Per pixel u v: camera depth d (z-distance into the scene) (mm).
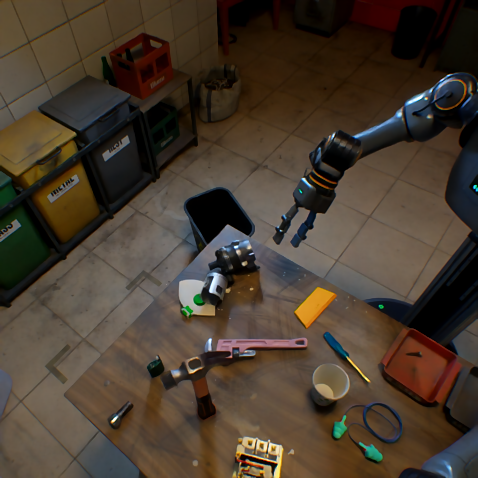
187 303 1104
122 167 2338
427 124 884
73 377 1907
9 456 1724
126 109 2121
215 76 2952
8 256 2000
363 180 2526
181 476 872
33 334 2050
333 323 1055
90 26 2127
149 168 2530
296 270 1157
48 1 1890
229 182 2588
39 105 2122
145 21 2395
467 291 1211
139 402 969
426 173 2527
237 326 1067
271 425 921
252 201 2481
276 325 1062
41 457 1714
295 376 982
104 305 2123
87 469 1676
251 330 1058
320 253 2228
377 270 2143
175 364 1018
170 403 963
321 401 896
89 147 2017
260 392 965
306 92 3095
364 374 974
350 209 2396
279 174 2602
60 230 2199
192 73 2972
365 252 2213
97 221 2373
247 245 1103
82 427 1774
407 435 891
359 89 3076
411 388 945
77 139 2037
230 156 2730
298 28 3643
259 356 1016
